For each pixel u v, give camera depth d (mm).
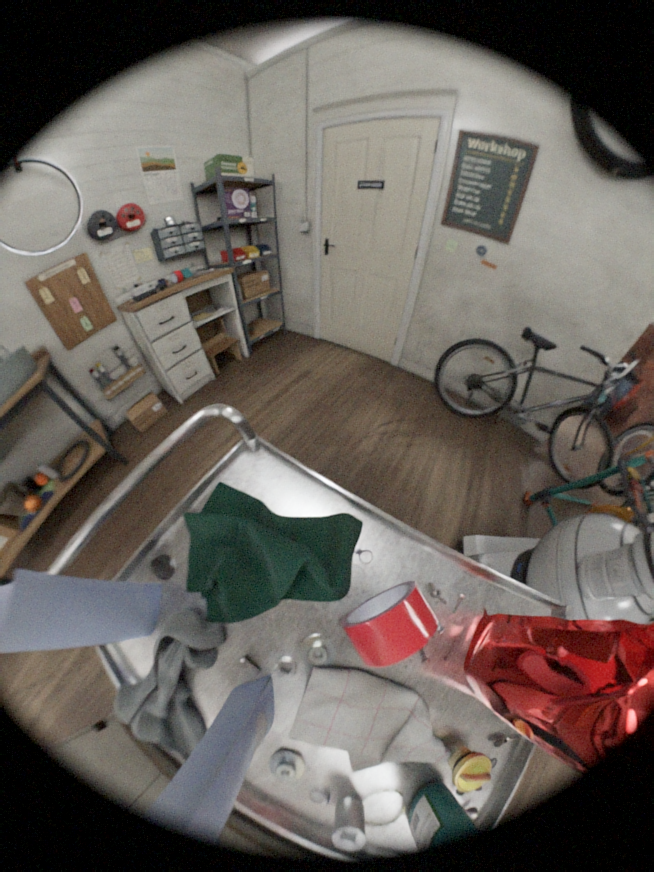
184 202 856
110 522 889
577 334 773
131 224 654
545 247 598
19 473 628
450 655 165
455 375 1635
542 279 737
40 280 408
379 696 131
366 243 1242
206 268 1295
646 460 363
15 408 396
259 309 2191
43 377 481
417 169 661
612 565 215
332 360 1944
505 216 617
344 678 149
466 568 236
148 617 162
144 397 1374
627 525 270
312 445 1325
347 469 1227
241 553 245
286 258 1664
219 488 306
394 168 714
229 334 1854
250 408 1515
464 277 1059
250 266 1756
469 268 995
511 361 1067
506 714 66
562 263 588
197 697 121
